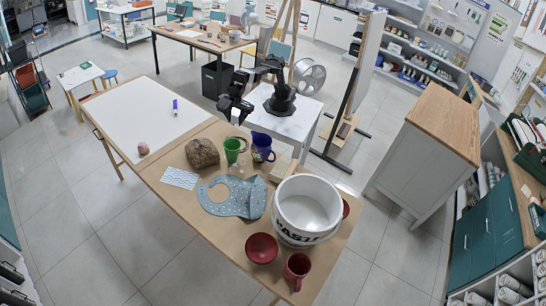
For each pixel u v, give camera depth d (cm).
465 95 341.3
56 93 263.7
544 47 155.3
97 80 297.6
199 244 153.6
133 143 108.2
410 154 153.9
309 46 498.1
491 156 192.1
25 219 129.7
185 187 94.3
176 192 91.9
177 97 142.4
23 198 142.0
